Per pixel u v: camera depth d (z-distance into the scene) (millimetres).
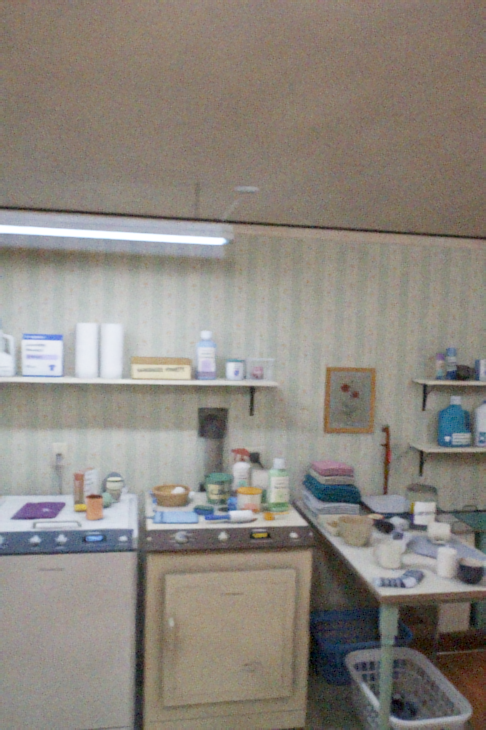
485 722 2888
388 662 2289
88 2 1155
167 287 3298
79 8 1177
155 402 3326
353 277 3482
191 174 2381
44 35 1290
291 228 3367
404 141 1909
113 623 2559
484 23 1187
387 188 2507
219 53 1350
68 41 1314
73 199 2896
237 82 1502
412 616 3666
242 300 3376
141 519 3354
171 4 1154
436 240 3535
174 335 3321
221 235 2483
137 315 3279
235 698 2656
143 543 3364
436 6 1132
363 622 3610
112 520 2749
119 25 1239
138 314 3279
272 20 1202
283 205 2892
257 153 2082
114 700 2581
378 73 1427
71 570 2513
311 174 2329
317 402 3491
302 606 2732
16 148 2104
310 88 1525
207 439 3277
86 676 2553
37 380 2978
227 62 1394
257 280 3384
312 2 1132
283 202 2827
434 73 1417
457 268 3593
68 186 2638
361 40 1271
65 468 3263
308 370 3470
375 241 3481
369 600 3629
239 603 2628
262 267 3384
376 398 3554
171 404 3343
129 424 3309
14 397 3193
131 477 3329
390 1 1121
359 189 2538
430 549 2728
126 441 3312
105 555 2534
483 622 3350
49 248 3176
